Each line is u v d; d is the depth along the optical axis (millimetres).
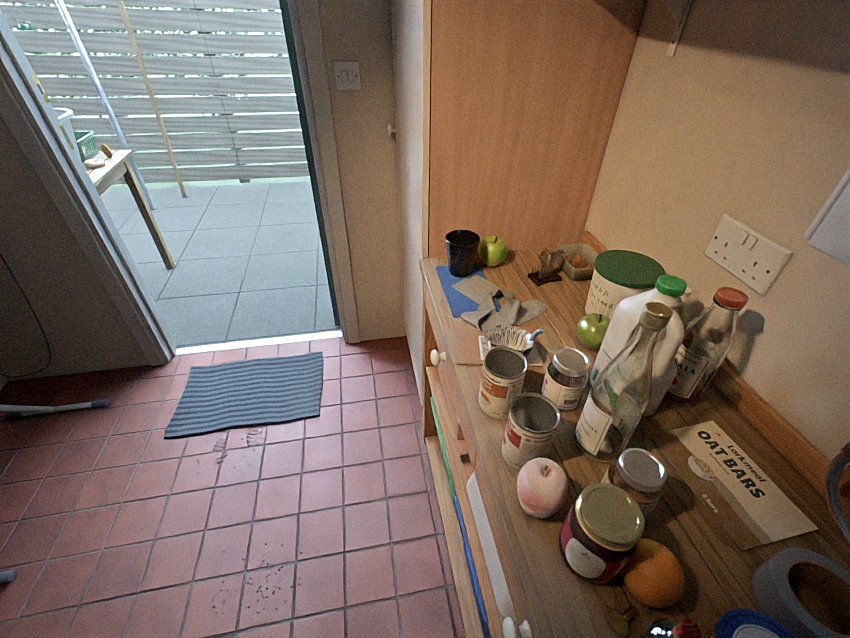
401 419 1794
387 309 2084
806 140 639
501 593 859
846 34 581
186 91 3319
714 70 780
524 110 1019
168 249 2893
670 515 625
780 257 684
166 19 3037
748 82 719
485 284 1079
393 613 1251
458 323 966
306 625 1228
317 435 1729
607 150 1116
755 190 724
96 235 1612
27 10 2898
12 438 1715
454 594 1290
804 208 651
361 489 1548
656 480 552
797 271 670
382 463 1633
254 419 1777
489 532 924
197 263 2757
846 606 522
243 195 3623
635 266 908
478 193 1132
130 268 1769
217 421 1772
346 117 1505
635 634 513
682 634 391
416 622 1235
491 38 913
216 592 1292
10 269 1611
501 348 747
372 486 1557
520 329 855
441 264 1167
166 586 1306
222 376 1971
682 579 506
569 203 1203
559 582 554
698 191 840
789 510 632
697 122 827
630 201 1045
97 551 1386
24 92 1327
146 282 2581
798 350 681
